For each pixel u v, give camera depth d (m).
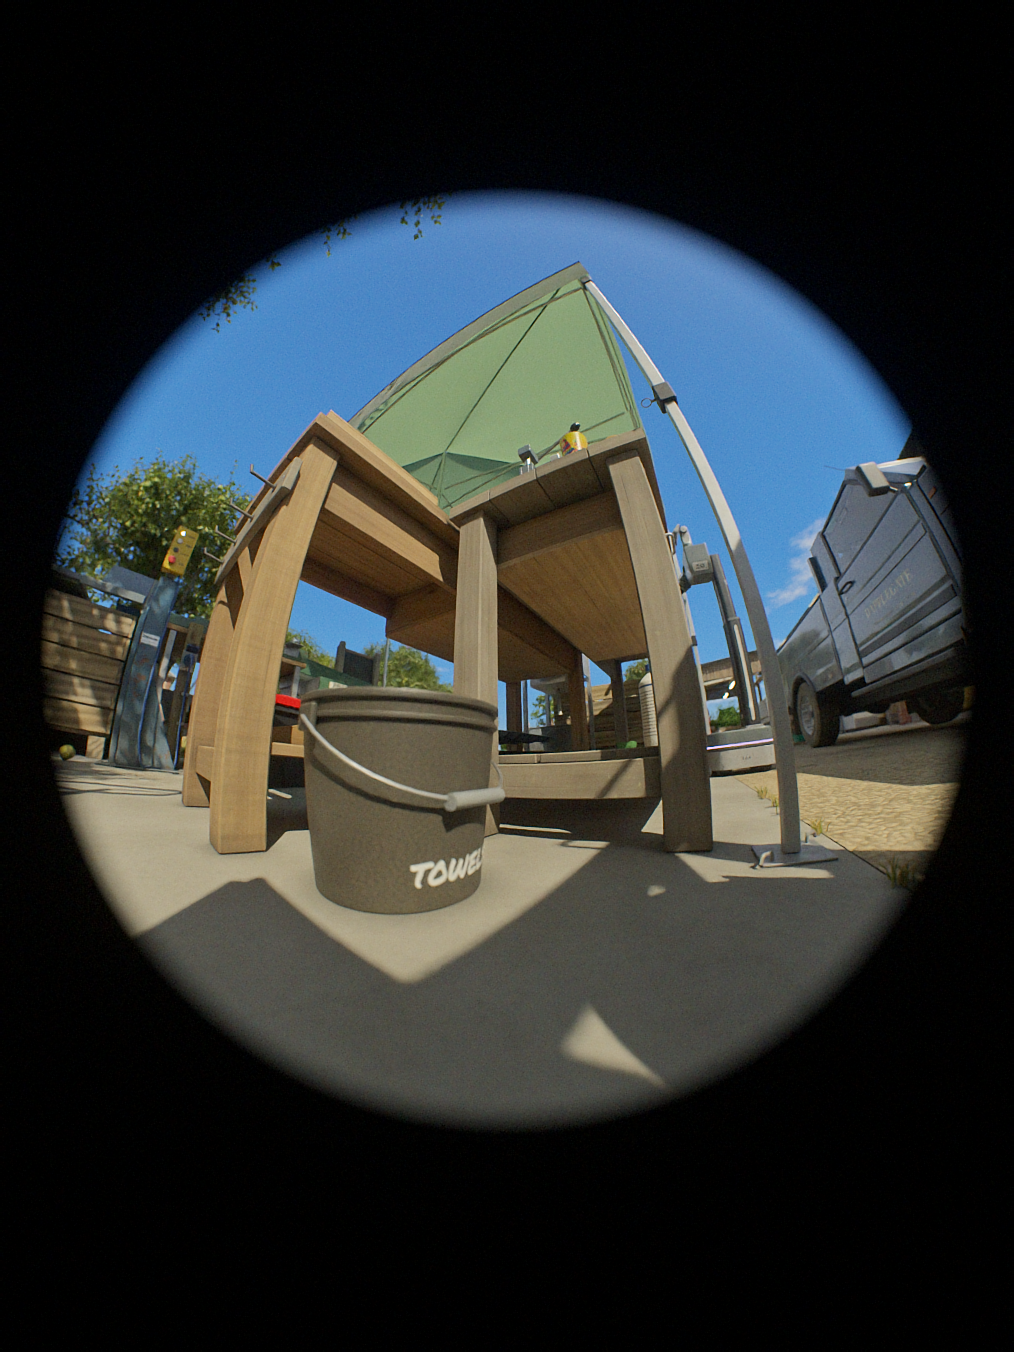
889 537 1.076
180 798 0.624
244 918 0.201
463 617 0.794
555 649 1.691
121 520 2.281
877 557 1.226
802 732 2.956
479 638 0.752
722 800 0.823
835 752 1.648
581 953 0.204
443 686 11.589
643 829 0.624
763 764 1.381
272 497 0.516
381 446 2.180
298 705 1.417
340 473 0.667
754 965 0.142
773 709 0.372
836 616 1.890
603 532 0.735
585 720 1.855
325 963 0.170
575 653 1.946
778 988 0.113
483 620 0.776
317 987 0.141
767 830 0.445
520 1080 0.088
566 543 0.783
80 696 0.837
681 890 0.296
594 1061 0.097
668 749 0.484
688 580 2.038
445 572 0.983
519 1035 0.120
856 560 1.458
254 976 0.133
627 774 0.529
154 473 2.362
